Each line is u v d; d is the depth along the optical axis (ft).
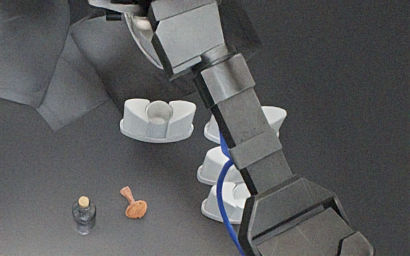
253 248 2.189
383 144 3.922
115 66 4.012
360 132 3.950
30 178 3.918
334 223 2.215
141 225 3.811
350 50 4.120
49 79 4.095
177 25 2.159
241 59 2.193
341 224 2.209
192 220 3.811
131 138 3.979
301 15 4.206
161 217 3.822
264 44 4.150
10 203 3.874
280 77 4.076
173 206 3.840
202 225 3.801
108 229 3.809
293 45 4.142
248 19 4.196
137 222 3.817
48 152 3.966
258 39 4.150
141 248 3.769
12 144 3.988
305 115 3.993
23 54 4.149
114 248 3.773
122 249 3.770
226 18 4.194
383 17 4.185
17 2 4.280
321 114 3.993
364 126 3.961
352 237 2.161
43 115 4.030
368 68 4.078
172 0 2.149
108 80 4.012
